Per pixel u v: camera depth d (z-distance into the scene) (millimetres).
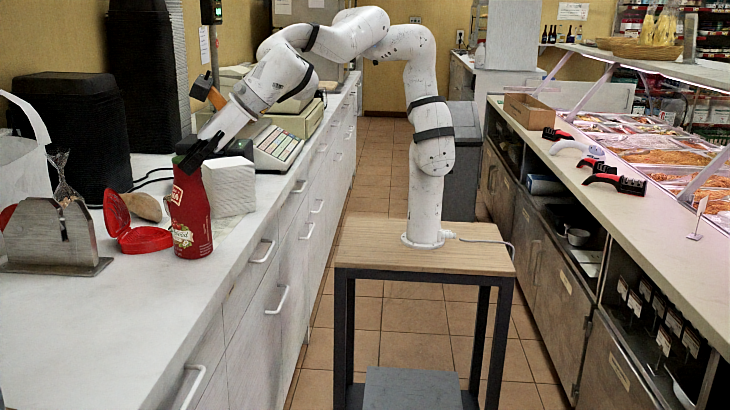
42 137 1256
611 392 1600
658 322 1651
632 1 6555
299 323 2172
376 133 6559
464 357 2382
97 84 1399
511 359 2376
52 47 1573
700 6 6537
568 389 1976
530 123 2851
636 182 1876
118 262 1129
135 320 926
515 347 2462
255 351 1465
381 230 1669
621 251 1683
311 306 2487
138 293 1011
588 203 1837
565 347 2030
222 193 1356
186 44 2555
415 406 1706
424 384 1807
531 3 4773
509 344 2483
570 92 4877
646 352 1503
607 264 1704
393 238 1613
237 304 1270
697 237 1531
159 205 1347
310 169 2274
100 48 1825
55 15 1580
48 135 1279
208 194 1381
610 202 1809
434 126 1366
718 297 1217
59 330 893
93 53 1784
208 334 1074
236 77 2063
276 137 1896
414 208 1530
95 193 1441
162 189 1575
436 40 7166
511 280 1436
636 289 1722
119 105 1484
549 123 2848
